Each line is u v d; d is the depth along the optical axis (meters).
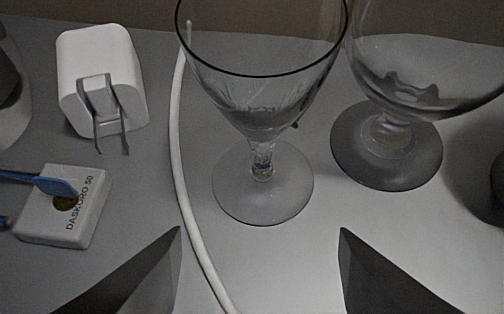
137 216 0.280
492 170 0.287
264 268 0.260
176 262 0.118
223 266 0.261
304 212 0.278
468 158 0.296
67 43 0.292
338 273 0.257
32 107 0.326
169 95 0.331
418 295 0.088
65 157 0.304
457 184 0.286
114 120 0.303
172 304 0.114
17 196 0.289
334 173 0.292
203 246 0.261
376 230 0.270
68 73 0.278
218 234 0.272
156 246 0.110
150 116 0.321
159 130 0.314
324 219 0.275
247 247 0.267
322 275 0.257
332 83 0.333
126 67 0.283
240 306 0.249
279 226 0.273
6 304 0.254
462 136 0.305
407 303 0.085
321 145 0.304
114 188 0.290
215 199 0.284
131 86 0.277
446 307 0.084
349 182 0.288
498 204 0.278
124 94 0.281
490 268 0.257
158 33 0.366
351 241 0.113
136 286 0.091
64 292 0.256
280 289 0.253
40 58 0.354
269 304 0.249
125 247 0.269
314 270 0.258
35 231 0.258
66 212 0.264
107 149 0.307
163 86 0.336
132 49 0.307
